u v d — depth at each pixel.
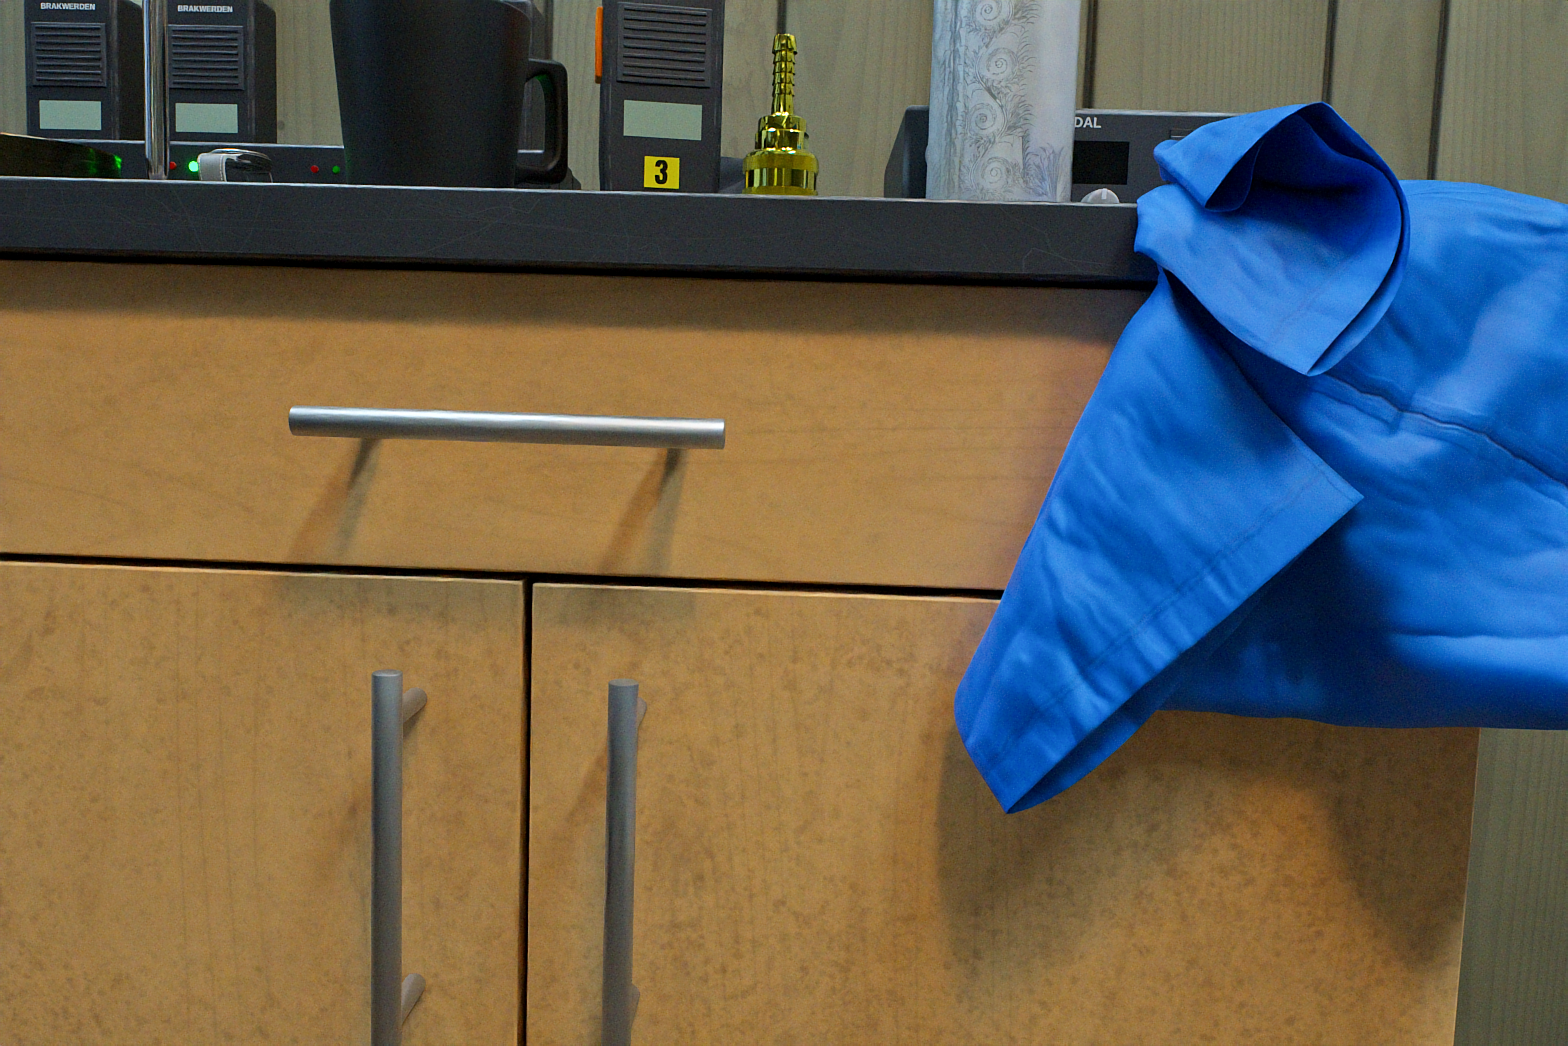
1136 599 0.465
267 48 0.734
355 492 0.530
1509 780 0.943
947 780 0.531
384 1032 0.506
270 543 0.534
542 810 0.540
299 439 0.529
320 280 0.522
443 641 0.534
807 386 0.518
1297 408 0.474
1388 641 0.471
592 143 0.928
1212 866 0.529
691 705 0.532
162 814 0.547
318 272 0.522
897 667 0.527
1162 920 0.532
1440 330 0.471
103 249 0.510
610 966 0.499
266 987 0.553
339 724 0.540
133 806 0.548
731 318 0.516
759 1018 0.544
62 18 0.720
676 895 0.541
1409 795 0.523
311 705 0.540
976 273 0.496
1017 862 0.533
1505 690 0.453
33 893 0.553
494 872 0.543
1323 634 0.498
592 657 0.532
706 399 0.520
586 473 0.525
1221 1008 0.535
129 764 0.546
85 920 0.553
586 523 0.527
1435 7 0.893
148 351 0.528
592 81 0.923
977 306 0.511
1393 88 0.899
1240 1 0.898
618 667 0.532
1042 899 0.534
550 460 0.525
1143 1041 0.538
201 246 0.508
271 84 0.741
